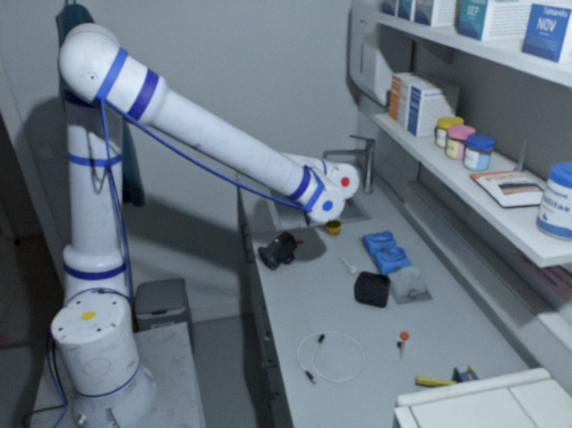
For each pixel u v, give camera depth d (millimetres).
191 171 2143
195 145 935
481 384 762
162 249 2318
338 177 1231
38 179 2013
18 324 2610
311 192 1065
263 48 1935
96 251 1090
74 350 954
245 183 2077
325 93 2082
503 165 1070
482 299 1284
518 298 1066
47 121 1914
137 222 2219
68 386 1191
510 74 1073
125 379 1047
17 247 3320
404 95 1288
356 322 1276
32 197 2047
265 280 1454
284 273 1483
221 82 1971
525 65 709
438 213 1406
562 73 638
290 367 1145
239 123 2074
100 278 1105
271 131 2122
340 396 1066
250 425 1998
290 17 1895
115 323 988
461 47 875
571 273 954
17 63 1788
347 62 2032
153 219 2227
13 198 3301
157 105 853
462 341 1201
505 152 1126
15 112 1862
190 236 2312
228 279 2487
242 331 2499
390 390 1075
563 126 932
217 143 939
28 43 1762
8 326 2598
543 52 695
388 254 1477
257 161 991
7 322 2628
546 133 982
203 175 2164
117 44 912
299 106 2089
